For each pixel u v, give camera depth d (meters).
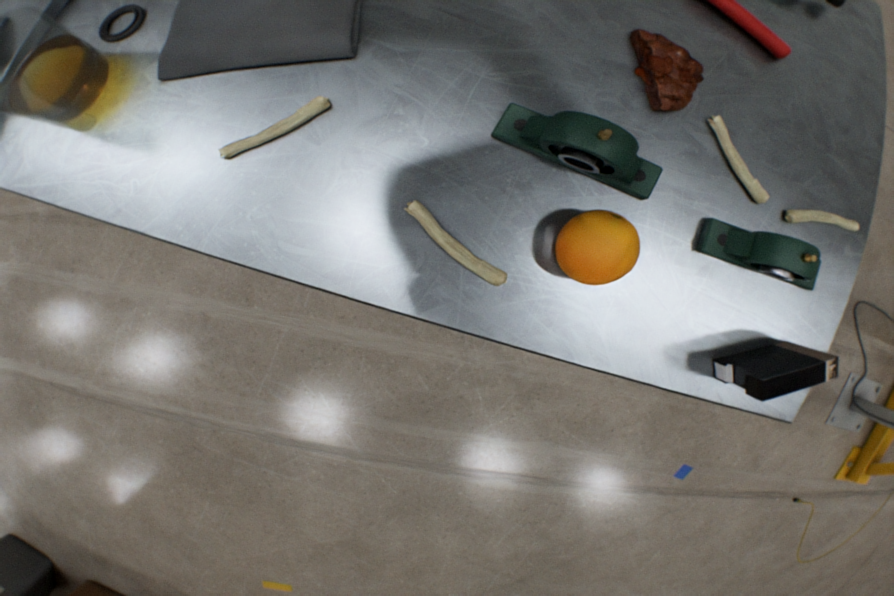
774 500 1.413
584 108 0.415
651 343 0.443
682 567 1.440
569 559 1.417
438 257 0.430
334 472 1.359
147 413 1.331
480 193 0.424
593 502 1.387
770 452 1.384
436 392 1.332
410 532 1.390
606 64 0.409
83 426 1.336
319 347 1.311
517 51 0.407
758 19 0.400
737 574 1.460
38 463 1.355
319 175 0.419
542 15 0.401
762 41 0.390
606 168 0.396
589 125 0.349
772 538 1.440
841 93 0.411
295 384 1.324
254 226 0.424
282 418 1.336
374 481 1.364
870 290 1.320
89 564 1.420
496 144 0.418
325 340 1.309
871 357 1.352
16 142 0.403
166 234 0.423
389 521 1.384
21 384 1.315
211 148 0.414
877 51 0.401
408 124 0.415
